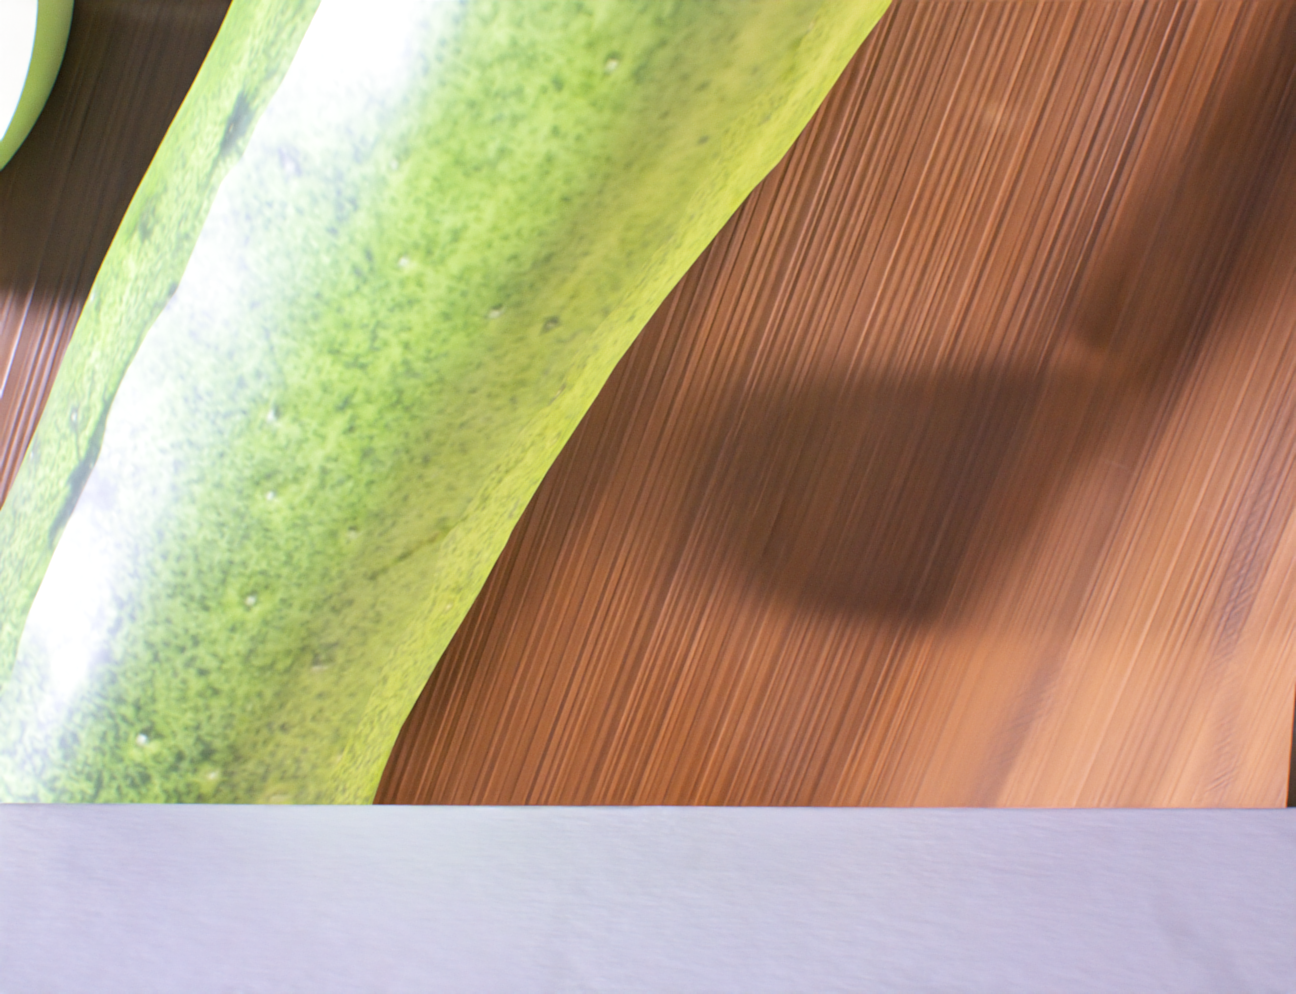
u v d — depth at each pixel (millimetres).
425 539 242
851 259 272
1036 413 276
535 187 225
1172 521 279
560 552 279
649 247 234
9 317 273
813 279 273
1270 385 276
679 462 277
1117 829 67
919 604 281
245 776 244
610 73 221
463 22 220
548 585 280
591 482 277
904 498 278
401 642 248
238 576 237
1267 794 286
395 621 245
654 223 232
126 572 238
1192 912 58
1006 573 280
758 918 58
